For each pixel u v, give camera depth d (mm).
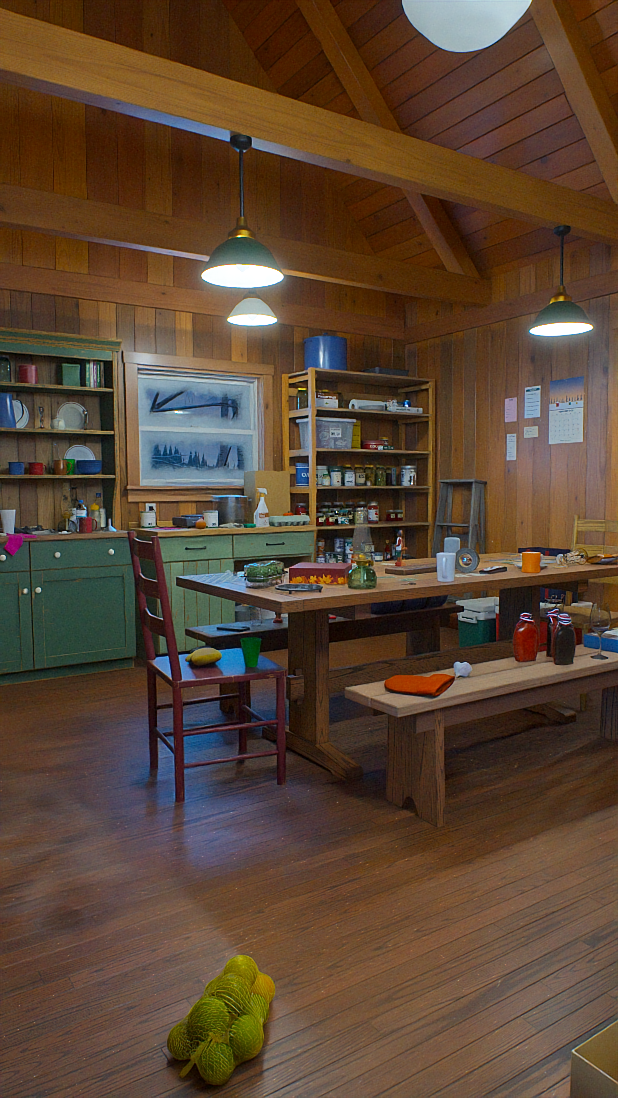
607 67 4024
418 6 1449
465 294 5473
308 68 5305
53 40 2461
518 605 3872
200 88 2748
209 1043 1471
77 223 3956
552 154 4591
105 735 3532
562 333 4099
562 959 1824
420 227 5701
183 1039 1495
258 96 2877
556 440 5179
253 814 2665
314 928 1966
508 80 4432
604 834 2484
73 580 4576
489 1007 1657
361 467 6263
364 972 1784
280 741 2910
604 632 3320
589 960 1819
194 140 5318
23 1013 1644
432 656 3579
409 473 6183
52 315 4871
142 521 5155
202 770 3086
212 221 5433
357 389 6221
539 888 2153
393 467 6446
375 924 1982
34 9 4687
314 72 5297
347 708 3944
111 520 4981
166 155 5215
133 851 2394
